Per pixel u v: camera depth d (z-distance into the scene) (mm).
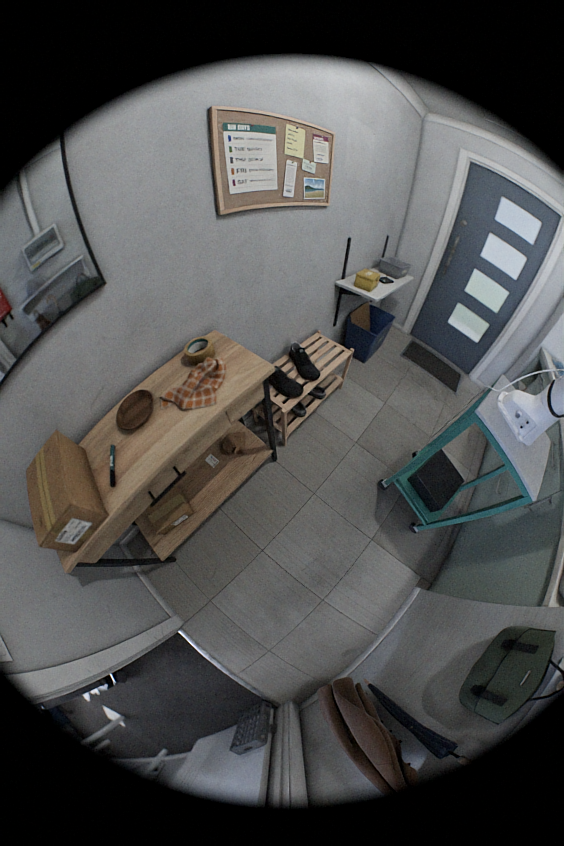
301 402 1414
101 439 517
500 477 918
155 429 537
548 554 298
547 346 785
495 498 861
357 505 1216
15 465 289
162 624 676
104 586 584
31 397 296
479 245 843
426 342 1952
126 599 643
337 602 943
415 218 1042
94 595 482
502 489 838
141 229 300
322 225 725
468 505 1179
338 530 1148
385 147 388
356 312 1571
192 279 541
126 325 468
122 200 194
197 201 339
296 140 268
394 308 1930
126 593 680
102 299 356
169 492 961
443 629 504
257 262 675
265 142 243
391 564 1037
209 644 781
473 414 515
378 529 1145
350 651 778
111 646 326
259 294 807
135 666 577
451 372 1797
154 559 817
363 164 481
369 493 1251
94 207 154
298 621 890
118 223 239
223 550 1078
